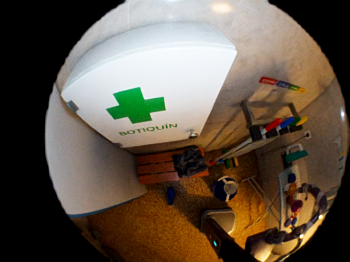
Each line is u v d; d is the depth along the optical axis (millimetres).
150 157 1192
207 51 138
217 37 148
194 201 1500
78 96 123
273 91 524
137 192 1029
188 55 141
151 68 147
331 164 440
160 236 1223
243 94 532
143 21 143
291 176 834
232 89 485
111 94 166
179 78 183
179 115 303
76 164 289
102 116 213
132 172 1045
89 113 182
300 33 116
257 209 1532
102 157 555
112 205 501
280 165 1272
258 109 718
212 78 197
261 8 99
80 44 73
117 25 116
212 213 1249
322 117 575
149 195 1439
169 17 154
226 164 1691
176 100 241
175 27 152
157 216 1345
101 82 130
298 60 274
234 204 1539
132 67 133
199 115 325
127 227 1170
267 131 549
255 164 1791
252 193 1623
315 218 177
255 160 1814
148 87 184
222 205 1519
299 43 177
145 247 1076
